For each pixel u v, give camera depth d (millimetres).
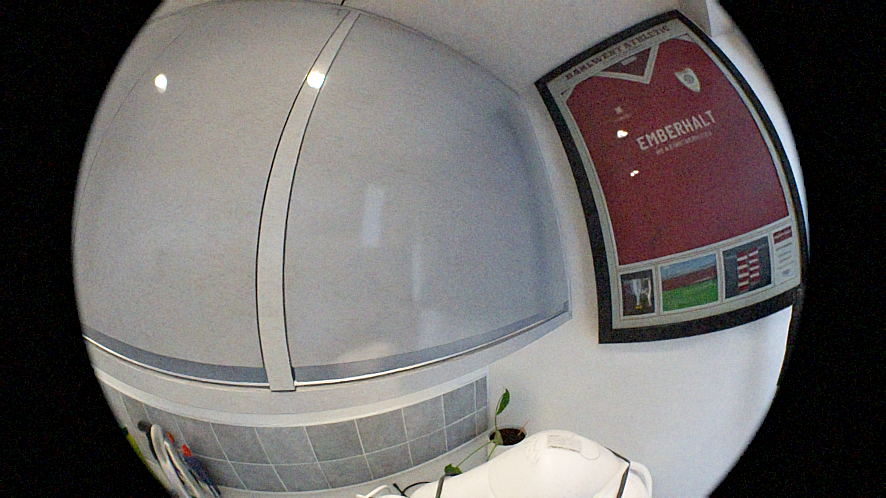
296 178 192
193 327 96
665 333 267
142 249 62
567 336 519
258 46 155
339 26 254
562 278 487
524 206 438
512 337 341
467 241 315
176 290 91
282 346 152
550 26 354
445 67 408
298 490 231
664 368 258
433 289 265
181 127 94
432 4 321
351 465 370
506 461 100
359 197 233
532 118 642
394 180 265
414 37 378
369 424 454
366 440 430
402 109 299
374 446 434
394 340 221
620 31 269
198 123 112
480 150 390
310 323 175
